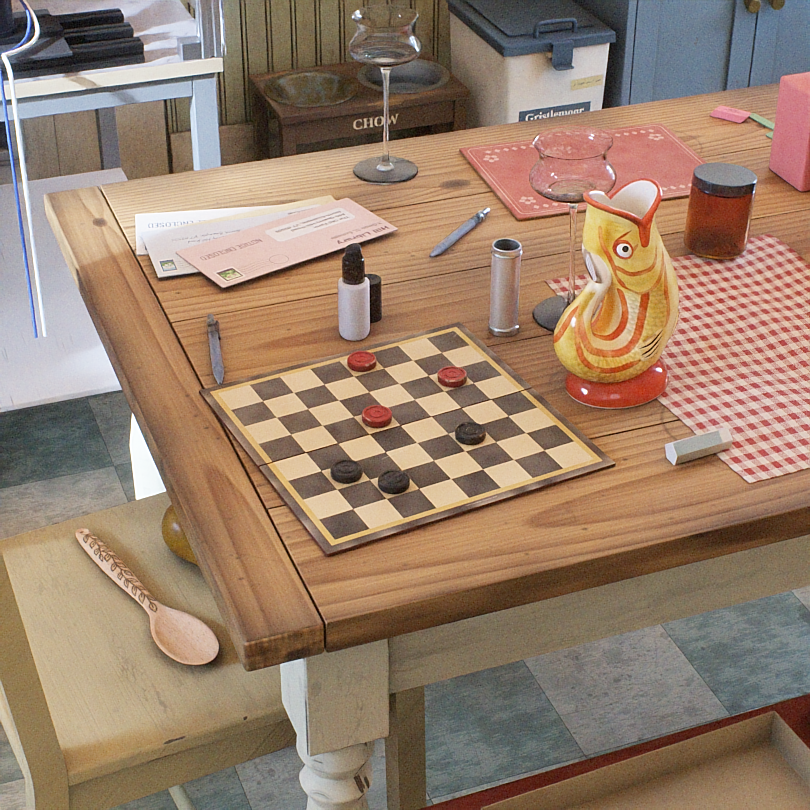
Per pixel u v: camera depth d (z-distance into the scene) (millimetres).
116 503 2768
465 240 1944
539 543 1454
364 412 1607
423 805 1881
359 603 1384
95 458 2879
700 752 1631
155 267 1869
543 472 1538
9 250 3041
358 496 1505
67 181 3291
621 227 1543
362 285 1715
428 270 1881
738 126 2231
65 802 1637
